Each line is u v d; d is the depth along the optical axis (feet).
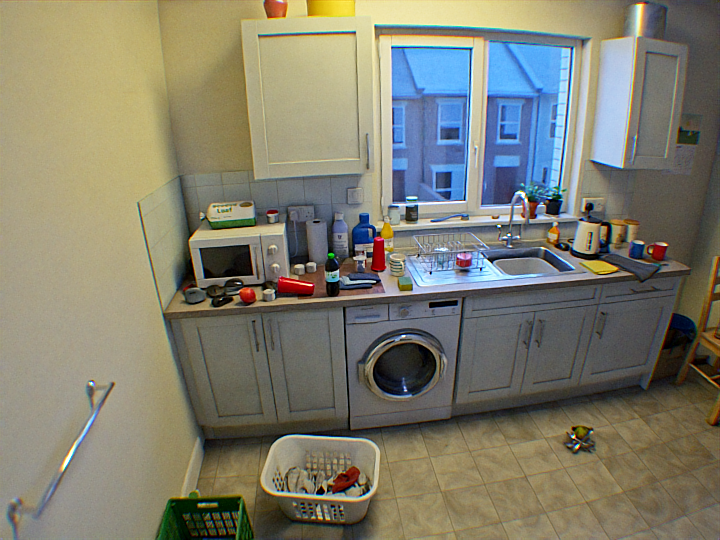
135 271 5.176
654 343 7.662
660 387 8.191
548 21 6.827
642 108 6.616
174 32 6.259
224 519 5.408
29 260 3.044
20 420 2.724
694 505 5.440
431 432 7.562
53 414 3.159
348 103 6.117
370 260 7.698
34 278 3.098
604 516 5.574
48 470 2.956
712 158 8.272
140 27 5.397
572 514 5.693
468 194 8.214
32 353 2.985
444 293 6.432
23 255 2.968
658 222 8.753
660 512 5.455
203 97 6.738
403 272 6.857
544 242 8.373
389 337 6.787
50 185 3.375
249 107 5.946
